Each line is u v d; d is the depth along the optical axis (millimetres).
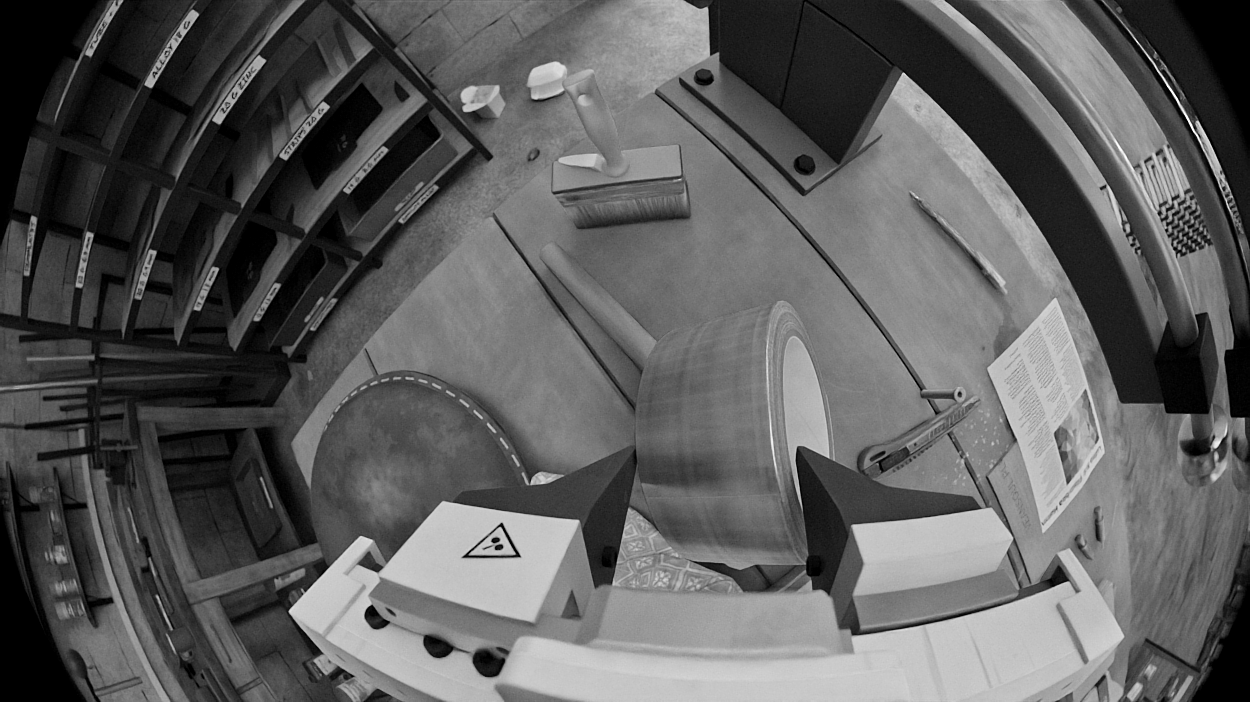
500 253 369
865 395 306
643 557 306
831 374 313
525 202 369
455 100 1424
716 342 137
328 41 732
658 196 297
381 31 913
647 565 295
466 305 371
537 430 351
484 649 56
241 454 1301
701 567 290
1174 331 70
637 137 355
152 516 555
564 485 104
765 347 121
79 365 498
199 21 329
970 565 57
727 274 332
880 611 58
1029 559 252
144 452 631
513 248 369
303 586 1110
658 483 131
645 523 317
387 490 306
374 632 60
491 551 73
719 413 121
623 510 121
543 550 73
